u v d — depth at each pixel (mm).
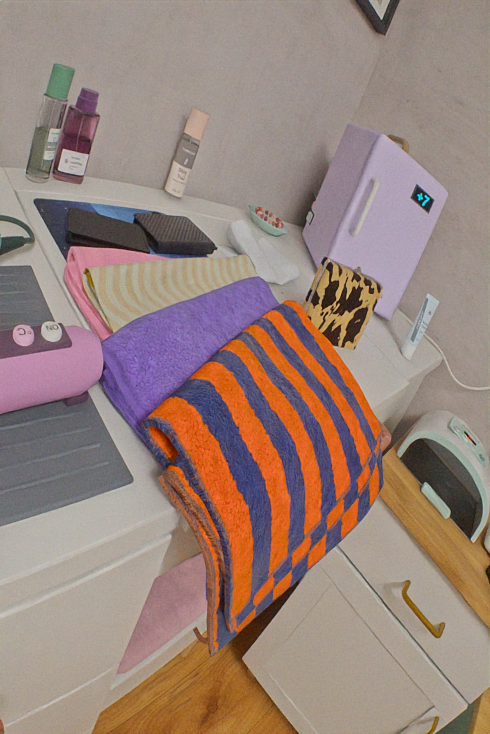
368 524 667
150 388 267
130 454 253
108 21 476
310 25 739
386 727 649
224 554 229
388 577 645
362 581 676
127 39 515
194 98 667
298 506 291
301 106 868
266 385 303
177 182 676
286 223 1021
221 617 281
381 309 788
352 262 749
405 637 619
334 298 506
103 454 236
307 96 862
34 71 441
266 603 338
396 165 671
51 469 207
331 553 714
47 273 345
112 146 607
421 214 707
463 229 871
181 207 681
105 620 255
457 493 729
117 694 535
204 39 607
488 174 807
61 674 253
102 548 202
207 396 250
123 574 235
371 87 980
